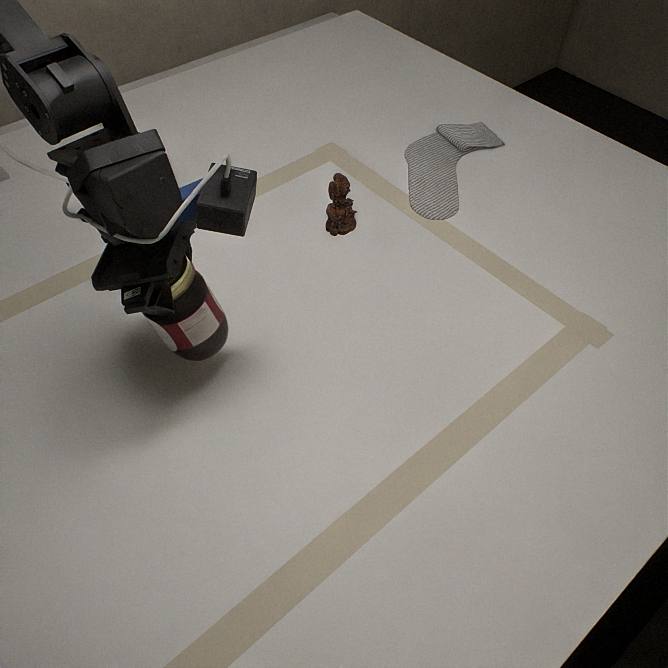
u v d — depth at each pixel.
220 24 1.614
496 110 1.222
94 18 1.404
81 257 0.926
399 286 0.904
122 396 0.769
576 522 0.679
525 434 0.748
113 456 0.716
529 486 0.705
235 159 1.096
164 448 0.724
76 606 0.611
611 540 0.667
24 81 0.522
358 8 1.879
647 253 0.963
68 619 0.603
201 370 0.798
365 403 0.771
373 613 0.613
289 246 0.954
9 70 0.532
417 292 0.897
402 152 1.123
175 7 1.510
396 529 0.668
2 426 0.738
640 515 0.686
